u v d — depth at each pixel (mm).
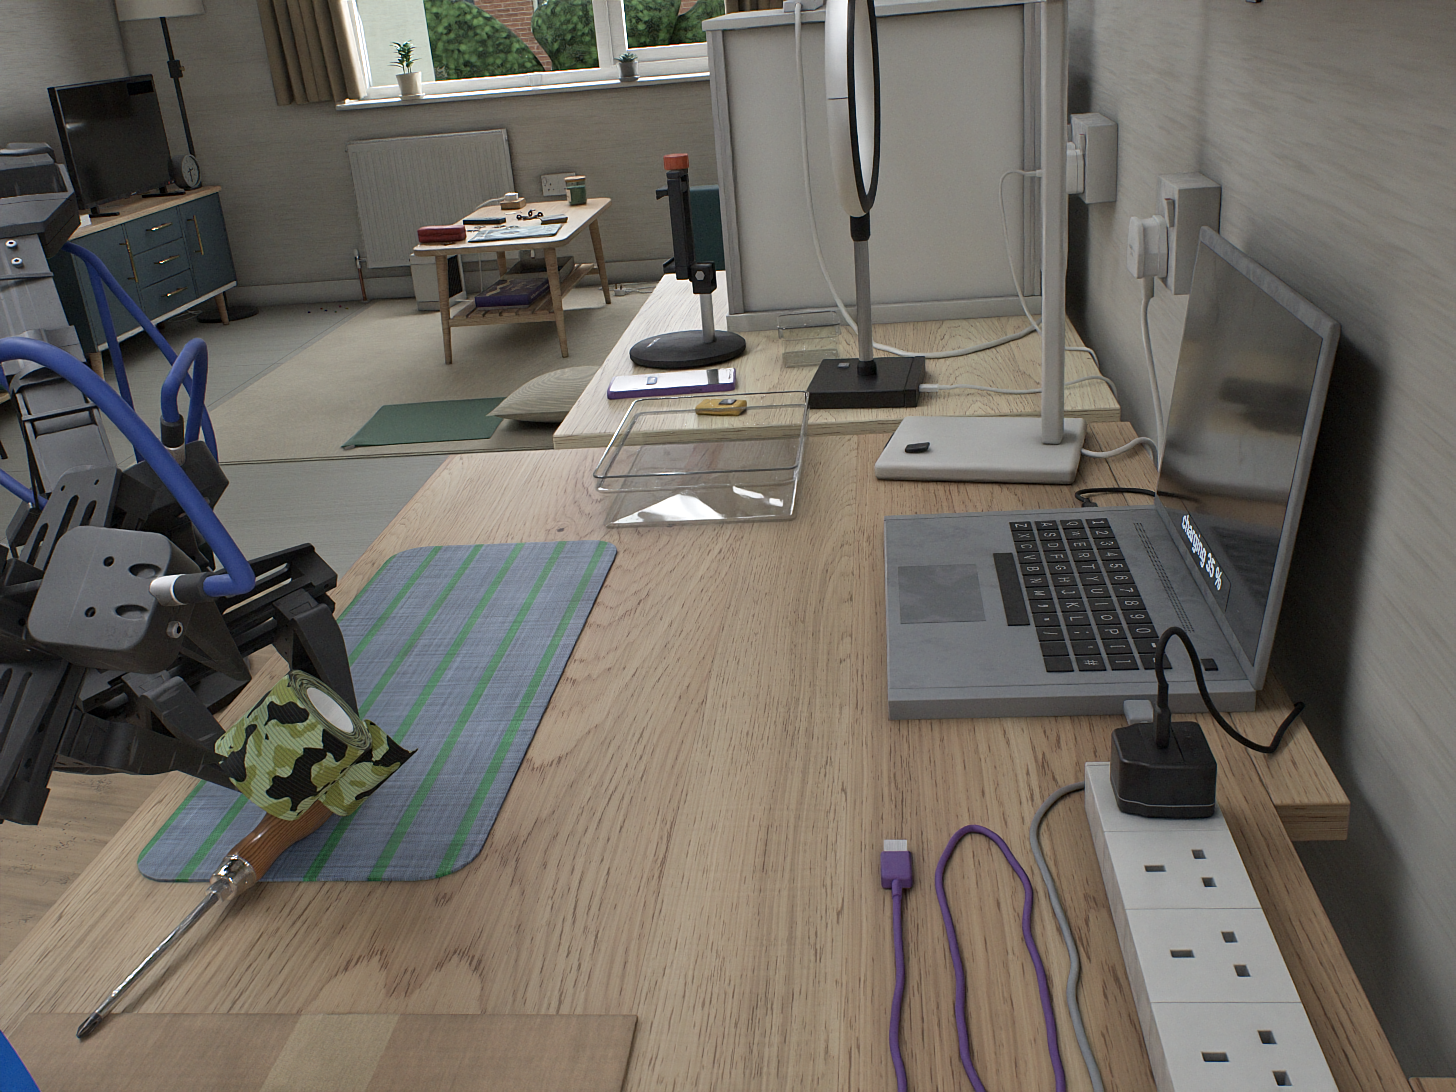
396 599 1100
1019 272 1811
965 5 1683
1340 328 742
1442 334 673
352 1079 602
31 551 595
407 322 5711
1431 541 697
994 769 797
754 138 1780
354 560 3252
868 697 890
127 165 5358
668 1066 598
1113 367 1652
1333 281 833
